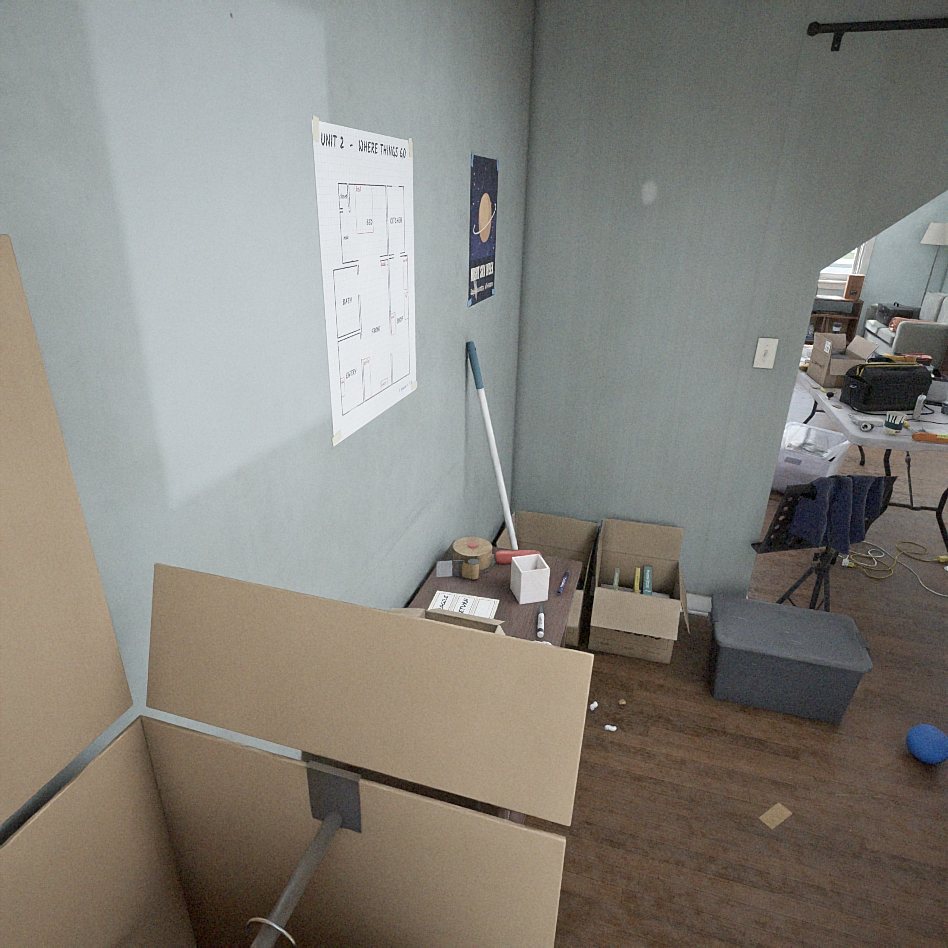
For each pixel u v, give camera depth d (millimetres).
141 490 782
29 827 604
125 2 669
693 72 2157
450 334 1822
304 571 1198
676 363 2529
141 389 760
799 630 2341
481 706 620
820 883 1761
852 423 3121
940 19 1867
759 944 1613
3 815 588
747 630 2334
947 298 7041
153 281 756
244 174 884
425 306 1607
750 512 2667
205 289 841
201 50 778
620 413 2672
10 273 534
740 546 2736
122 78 678
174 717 899
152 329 764
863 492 2451
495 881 649
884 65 2004
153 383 777
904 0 1934
